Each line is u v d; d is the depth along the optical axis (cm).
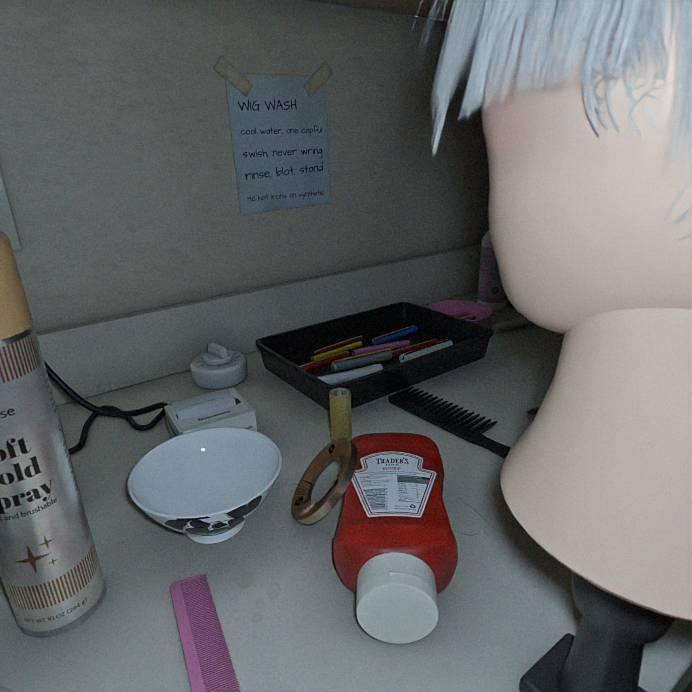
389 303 86.9
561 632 30.8
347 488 37.3
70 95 53.2
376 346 71.0
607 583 17.6
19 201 53.3
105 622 32.3
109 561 37.1
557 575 34.8
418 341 75.3
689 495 16.3
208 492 41.7
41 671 29.4
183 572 35.9
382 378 57.8
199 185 63.9
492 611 32.3
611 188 13.3
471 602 33.0
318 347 72.9
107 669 29.4
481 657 29.5
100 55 53.7
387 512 33.9
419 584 28.7
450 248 94.9
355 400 56.7
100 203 57.9
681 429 16.1
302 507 40.1
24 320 26.5
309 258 76.9
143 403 59.8
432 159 85.7
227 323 69.7
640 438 16.9
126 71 55.6
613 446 17.6
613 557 17.5
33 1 49.2
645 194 12.7
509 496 21.8
